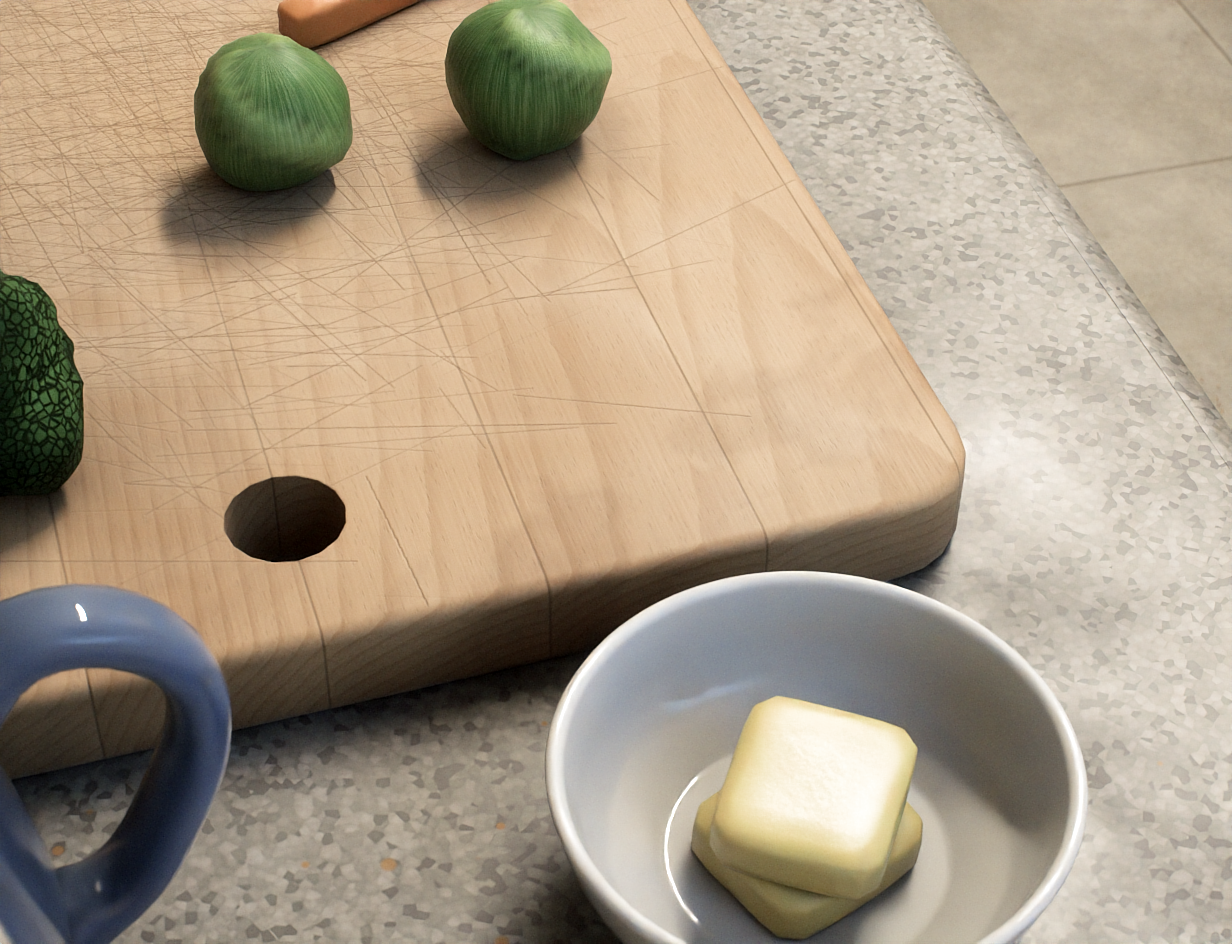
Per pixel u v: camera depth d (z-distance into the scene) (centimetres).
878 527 42.9
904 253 51.3
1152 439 47.2
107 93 51.8
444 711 41.7
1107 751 41.3
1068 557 44.7
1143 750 41.3
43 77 52.2
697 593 39.7
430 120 51.1
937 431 44.2
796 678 40.6
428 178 49.6
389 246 47.9
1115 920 38.6
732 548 42.1
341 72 52.4
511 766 40.8
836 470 43.4
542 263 47.6
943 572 44.4
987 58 220.3
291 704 41.0
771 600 40.1
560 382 45.0
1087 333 49.5
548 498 42.7
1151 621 43.5
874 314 46.7
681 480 43.1
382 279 47.2
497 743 41.2
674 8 54.6
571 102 48.6
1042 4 227.5
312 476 43.0
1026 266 51.1
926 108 55.3
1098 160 208.9
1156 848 39.7
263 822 39.8
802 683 40.6
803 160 53.7
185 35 53.5
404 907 38.6
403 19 54.0
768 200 49.3
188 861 39.2
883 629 40.1
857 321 46.5
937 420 44.5
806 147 54.1
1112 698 42.2
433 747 41.1
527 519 42.3
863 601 40.0
